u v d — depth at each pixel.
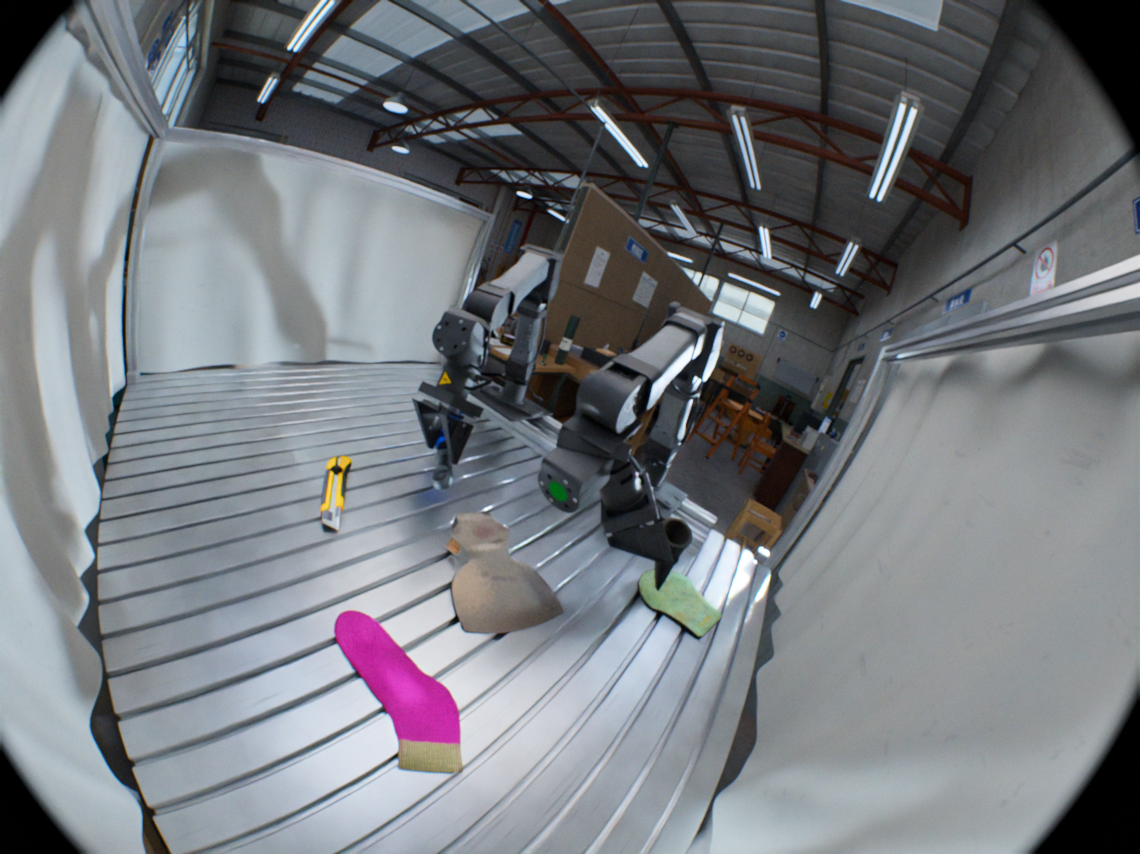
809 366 6.877
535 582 0.490
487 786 0.216
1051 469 0.086
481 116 4.171
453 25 1.913
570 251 2.248
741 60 1.553
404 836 0.143
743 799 0.194
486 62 2.594
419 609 0.388
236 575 0.298
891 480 0.382
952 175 1.108
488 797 0.205
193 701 0.148
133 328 0.411
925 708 0.102
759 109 2.069
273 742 0.167
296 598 0.320
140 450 0.339
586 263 2.446
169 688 0.140
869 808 0.079
